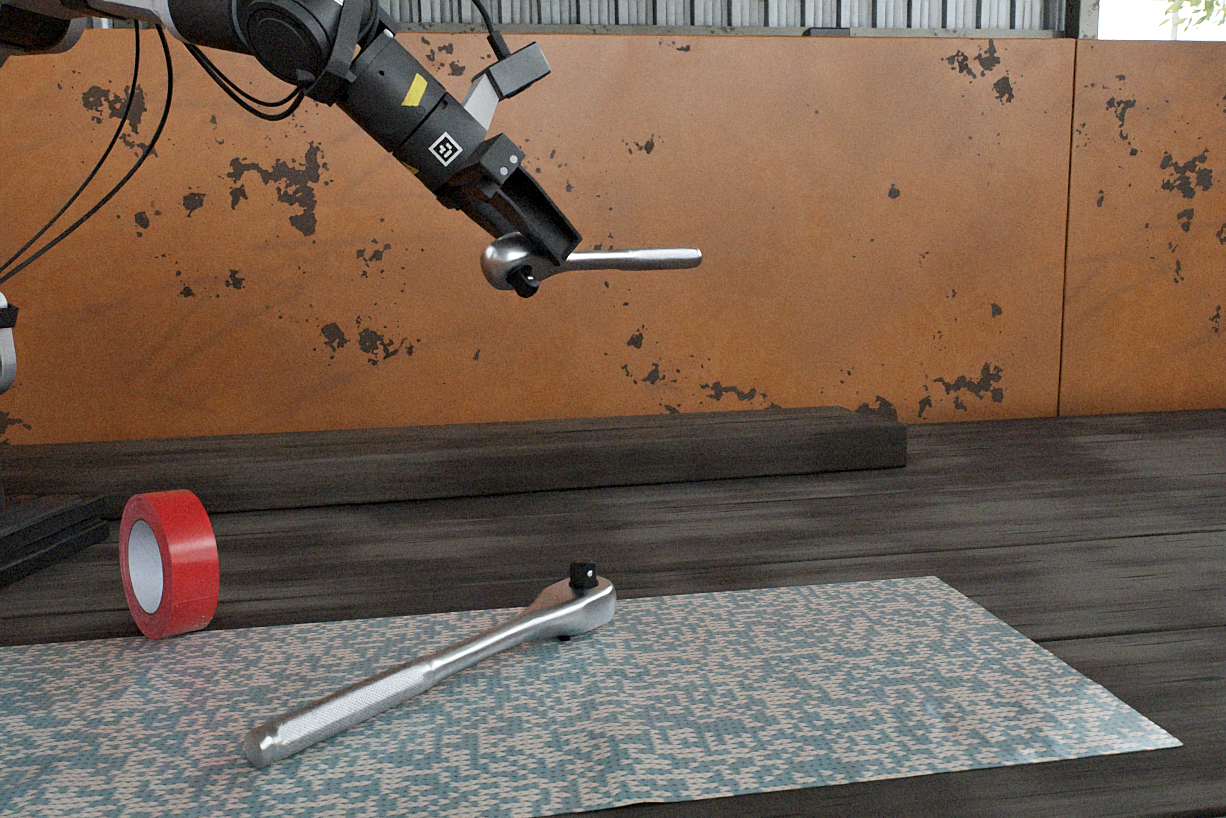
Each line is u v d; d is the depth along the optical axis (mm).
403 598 698
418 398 1245
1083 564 737
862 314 1319
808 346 1314
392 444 1019
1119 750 463
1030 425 1316
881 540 810
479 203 694
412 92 618
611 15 4848
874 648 587
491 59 1196
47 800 439
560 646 601
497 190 623
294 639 624
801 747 473
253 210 1181
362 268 1210
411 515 926
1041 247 1343
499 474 991
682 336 1285
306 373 1219
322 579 744
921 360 1342
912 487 989
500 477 991
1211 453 1116
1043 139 1320
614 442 1010
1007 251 1337
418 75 622
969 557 760
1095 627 615
